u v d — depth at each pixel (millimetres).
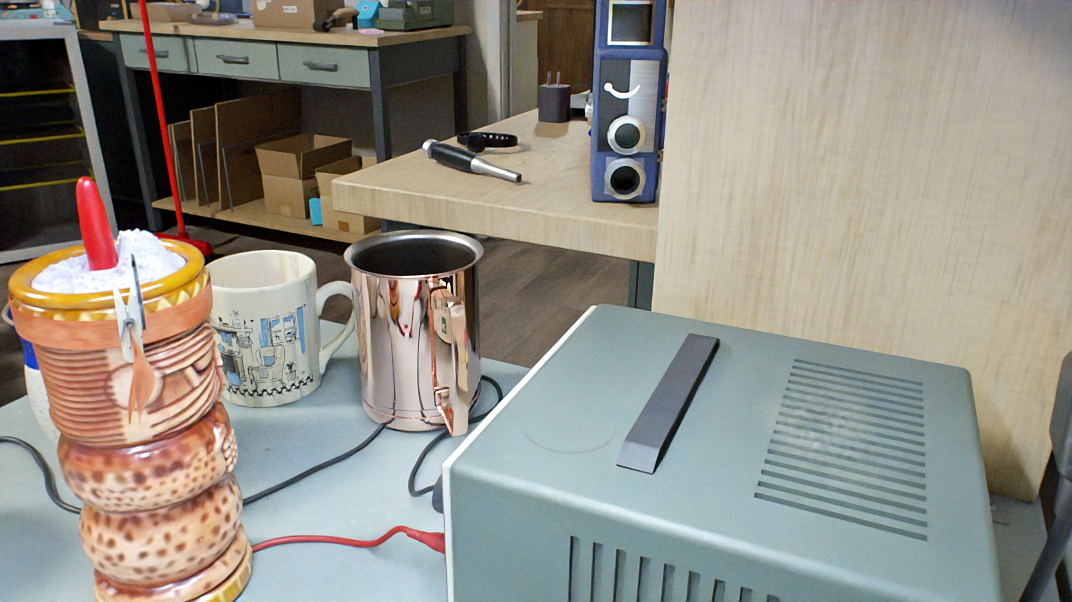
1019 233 432
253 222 3086
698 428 367
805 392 401
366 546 433
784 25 445
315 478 497
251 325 545
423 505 473
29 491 481
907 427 370
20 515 460
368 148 3467
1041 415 460
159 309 323
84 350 318
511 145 817
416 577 418
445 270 582
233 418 560
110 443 336
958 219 442
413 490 473
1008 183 425
